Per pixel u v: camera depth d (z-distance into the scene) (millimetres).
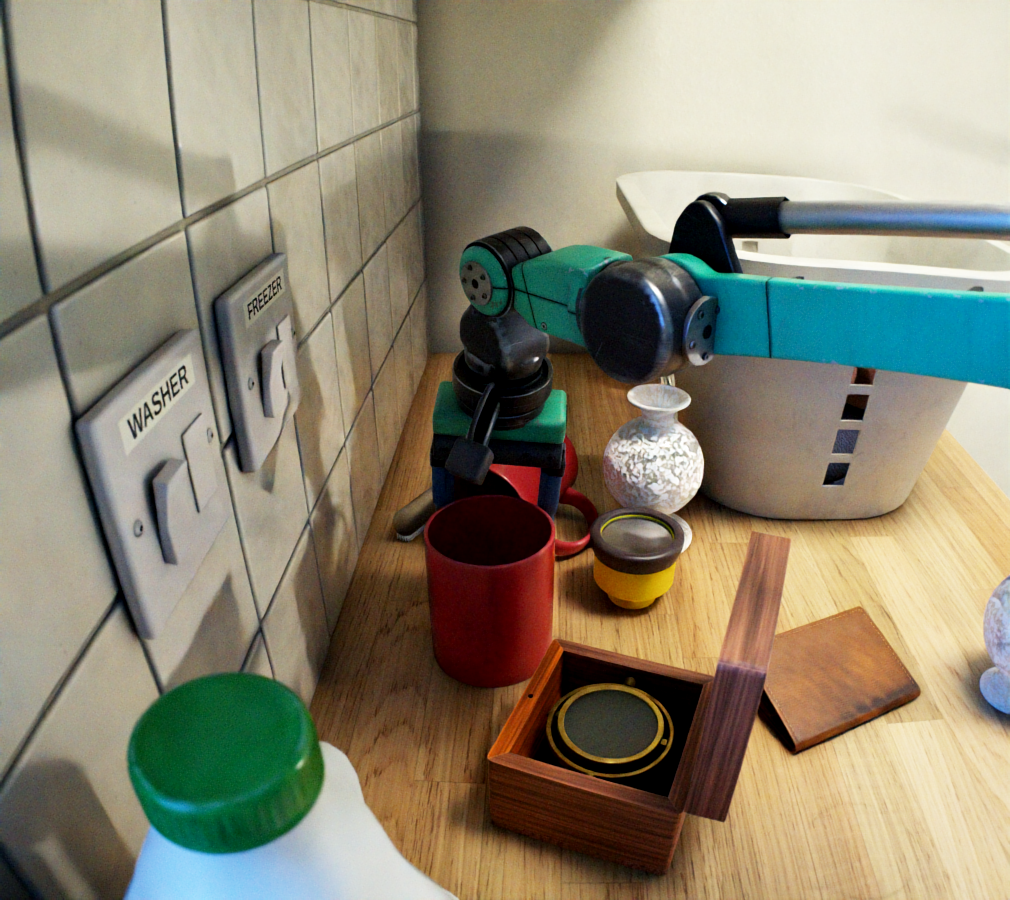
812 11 793
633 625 545
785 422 595
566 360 990
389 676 504
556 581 593
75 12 198
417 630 545
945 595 555
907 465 619
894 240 786
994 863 345
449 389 472
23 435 194
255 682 164
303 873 150
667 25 817
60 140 201
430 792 420
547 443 462
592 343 344
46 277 203
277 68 386
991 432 1033
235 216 346
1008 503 668
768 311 304
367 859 165
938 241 690
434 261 969
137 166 250
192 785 138
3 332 187
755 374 577
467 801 414
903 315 259
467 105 875
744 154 882
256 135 365
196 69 289
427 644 532
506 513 521
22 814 182
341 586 561
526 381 438
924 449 615
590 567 608
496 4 817
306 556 473
